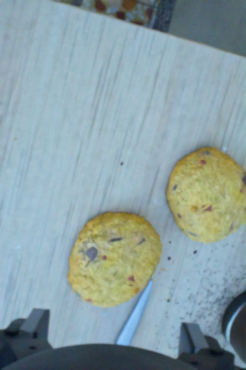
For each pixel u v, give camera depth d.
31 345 0.174
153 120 0.424
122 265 0.418
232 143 0.452
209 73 0.428
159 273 0.465
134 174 0.432
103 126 0.413
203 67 0.425
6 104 0.386
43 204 0.416
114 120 0.414
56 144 0.406
